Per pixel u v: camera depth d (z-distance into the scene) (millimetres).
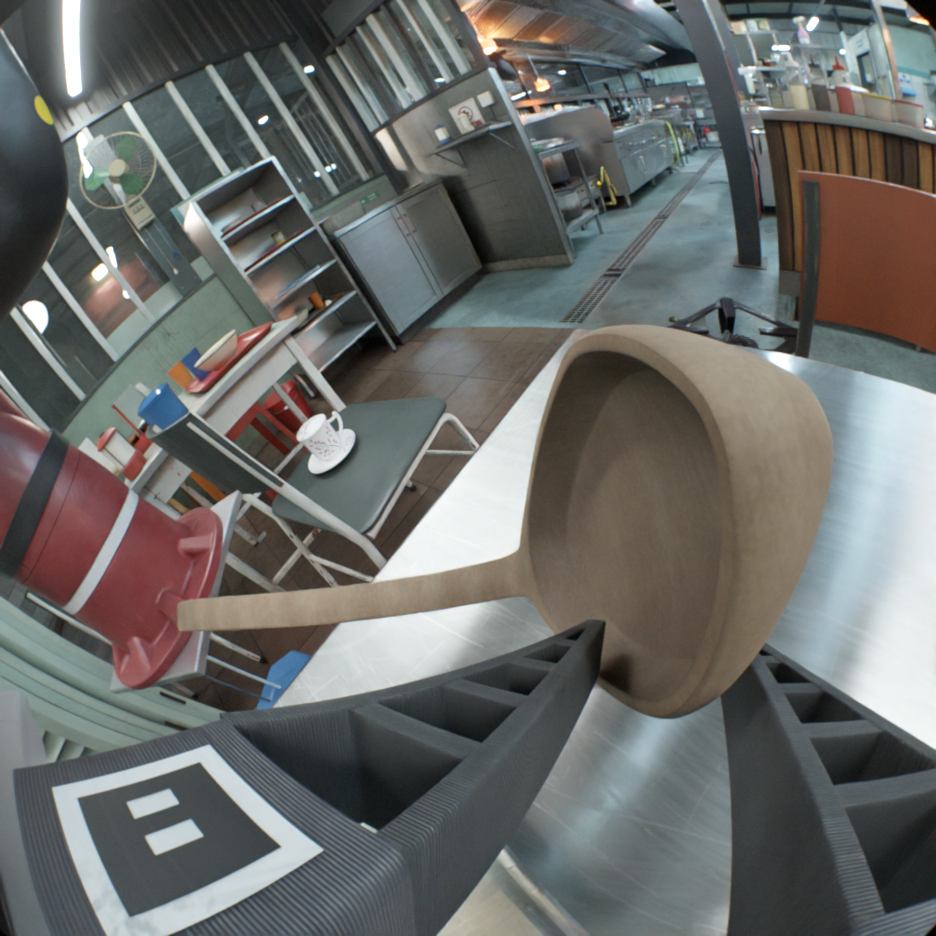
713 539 53
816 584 109
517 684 51
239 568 1040
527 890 73
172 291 1741
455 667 160
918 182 318
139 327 1656
